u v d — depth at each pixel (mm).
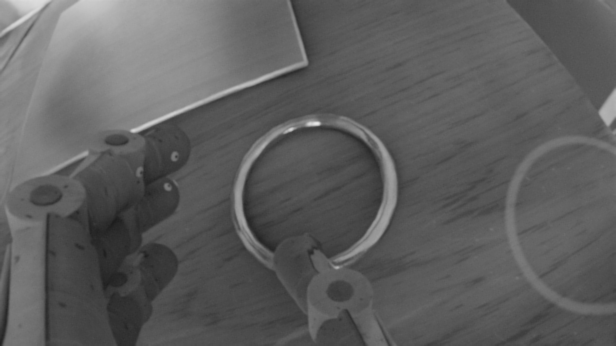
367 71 179
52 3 352
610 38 183
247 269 152
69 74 248
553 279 119
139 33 239
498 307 121
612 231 119
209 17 222
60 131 219
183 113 199
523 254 127
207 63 202
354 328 87
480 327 120
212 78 196
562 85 150
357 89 176
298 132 174
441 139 155
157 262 112
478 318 122
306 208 157
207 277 155
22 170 217
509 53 164
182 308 151
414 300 131
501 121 151
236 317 144
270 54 192
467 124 154
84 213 59
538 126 145
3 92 294
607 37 185
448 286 130
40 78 264
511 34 168
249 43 200
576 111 143
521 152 143
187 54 211
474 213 138
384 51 182
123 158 79
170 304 153
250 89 193
